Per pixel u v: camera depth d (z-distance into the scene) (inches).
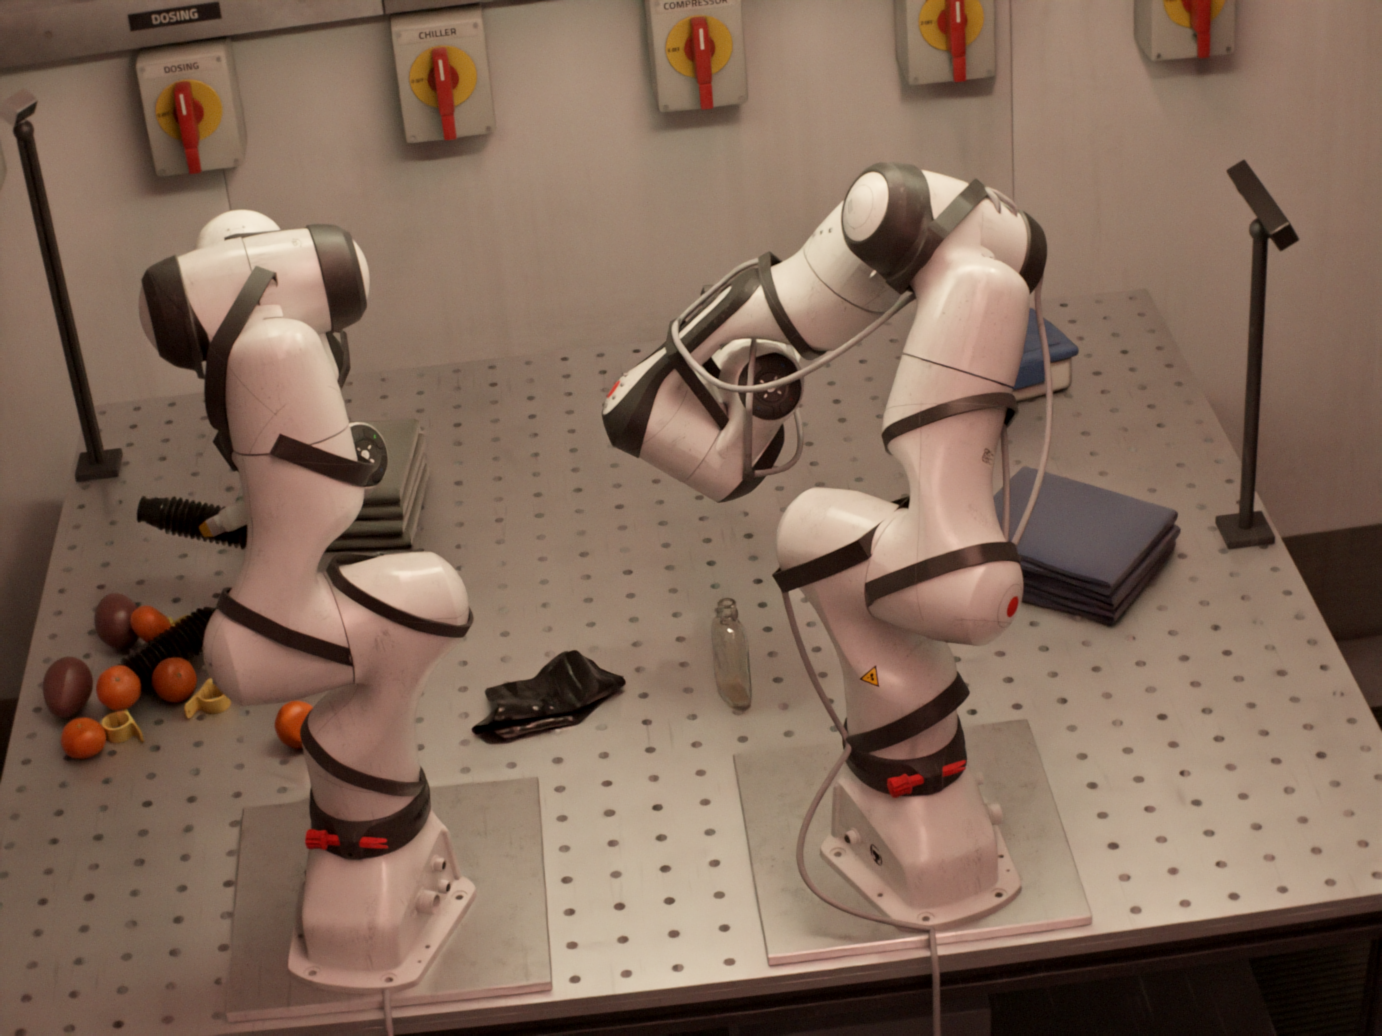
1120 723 103.36
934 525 87.43
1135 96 140.55
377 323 143.49
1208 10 131.61
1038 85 139.56
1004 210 91.58
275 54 133.55
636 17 134.74
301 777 104.51
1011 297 87.94
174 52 129.57
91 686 109.50
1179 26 134.11
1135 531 110.36
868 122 139.77
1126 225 145.20
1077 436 122.82
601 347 134.63
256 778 104.68
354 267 88.15
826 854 96.26
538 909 95.43
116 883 99.37
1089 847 96.54
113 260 139.29
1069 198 143.81
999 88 139.42
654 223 141.88
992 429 88.55
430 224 140.35
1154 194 144.24
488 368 133.68
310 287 87.61
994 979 93.87
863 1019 110.24
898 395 88.94
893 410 89.01
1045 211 144.13
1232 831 96.52
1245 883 93.85
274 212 138.82
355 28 133.26
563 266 142.78
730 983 92.02
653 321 145.42
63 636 115.03
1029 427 123.92
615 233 141.97
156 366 143.39
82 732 106.02
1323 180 144.85
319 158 137.31
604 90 136.96
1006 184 142.88
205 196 137.77
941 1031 110.61
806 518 90.59
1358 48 140.19
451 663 110.74
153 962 95.11
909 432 88.22
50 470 146.43
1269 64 140.23
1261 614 108.73
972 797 93.74
